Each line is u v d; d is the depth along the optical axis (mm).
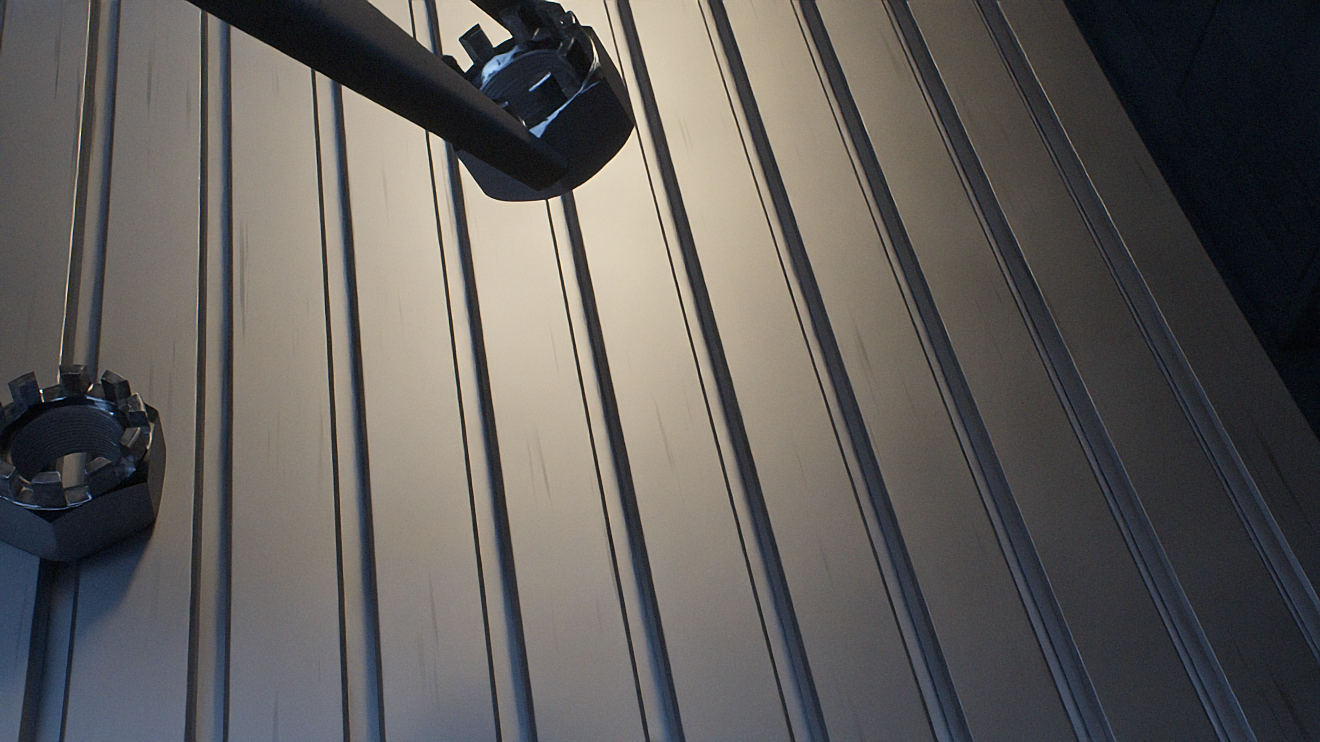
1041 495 530
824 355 580
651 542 502
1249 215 1849
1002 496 534
